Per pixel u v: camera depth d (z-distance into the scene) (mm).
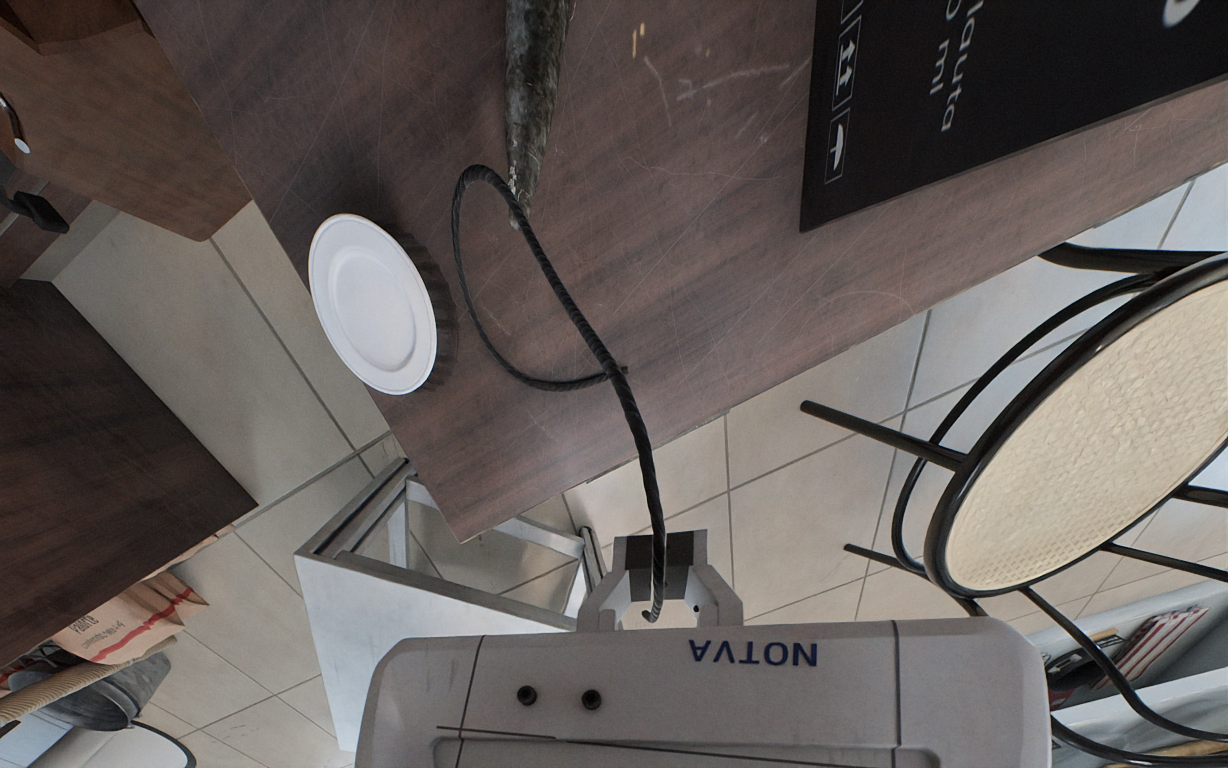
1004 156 136
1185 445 545
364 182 216
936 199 237
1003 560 662
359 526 553
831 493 943
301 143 206
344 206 222
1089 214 246
